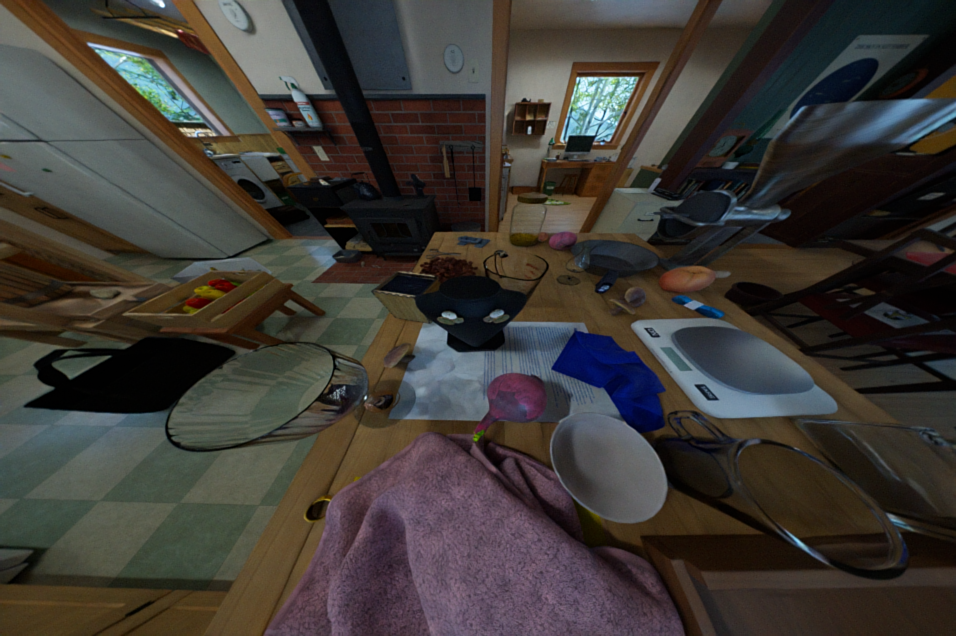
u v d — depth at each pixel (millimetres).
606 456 209
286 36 1178
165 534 683
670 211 400
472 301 189
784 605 144
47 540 673
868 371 1150
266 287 1098
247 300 1013
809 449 220
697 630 126
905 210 1996
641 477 182
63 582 610
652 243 2402
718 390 253
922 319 914
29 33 1185
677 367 277
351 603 132
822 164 278
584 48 2798
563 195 4351
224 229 2088
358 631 126
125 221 1711
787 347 324
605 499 172
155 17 1634
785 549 153
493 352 317
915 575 132
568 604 123
